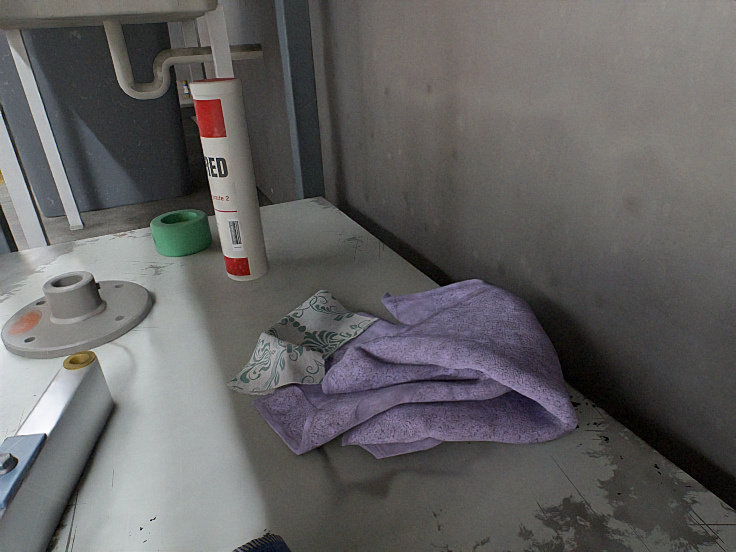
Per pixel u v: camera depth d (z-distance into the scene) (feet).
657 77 1.065
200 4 2.924
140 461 1.170
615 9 1.117
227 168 1.800
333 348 1.510
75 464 1.115
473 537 0.957
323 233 2.446
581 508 1.002
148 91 3.675
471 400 1.214
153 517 1.029
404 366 1.274
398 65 2.070
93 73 4.544
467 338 1.276
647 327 1.236
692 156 1.035
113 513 1.042
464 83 1.690
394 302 1.632
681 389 1.186
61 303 1.666
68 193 4.424
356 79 2.483
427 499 1.040
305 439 1.127
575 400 1.290
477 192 1.767
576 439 1.169
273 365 1.405
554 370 1.216
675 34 1.008
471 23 1.585
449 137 1.848
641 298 1.234
